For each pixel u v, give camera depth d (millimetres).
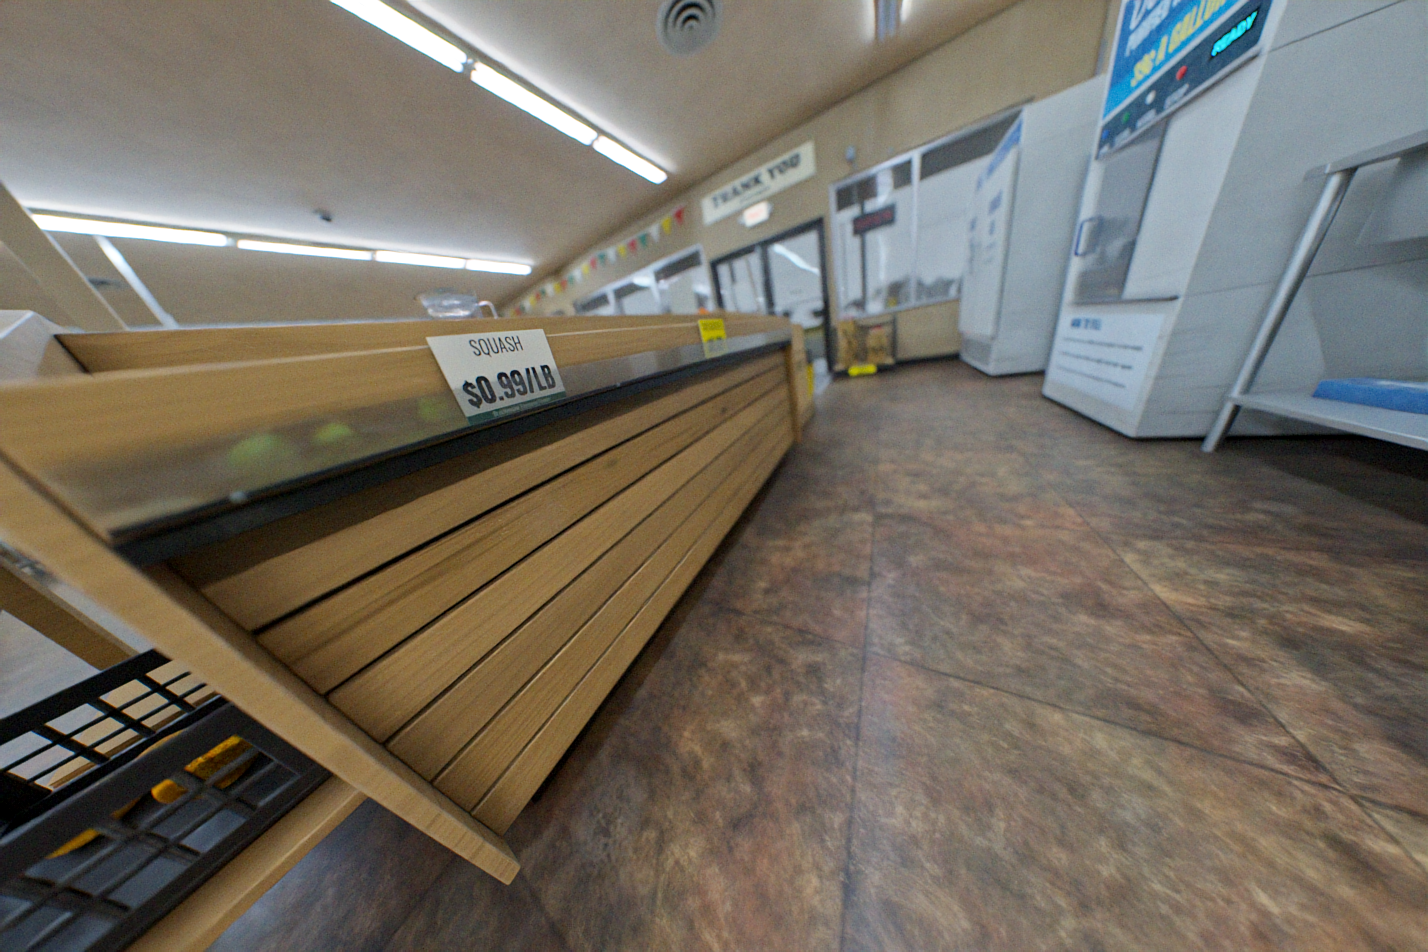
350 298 5063
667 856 430
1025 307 2249
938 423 1821
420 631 336
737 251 4351
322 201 2842
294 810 320
